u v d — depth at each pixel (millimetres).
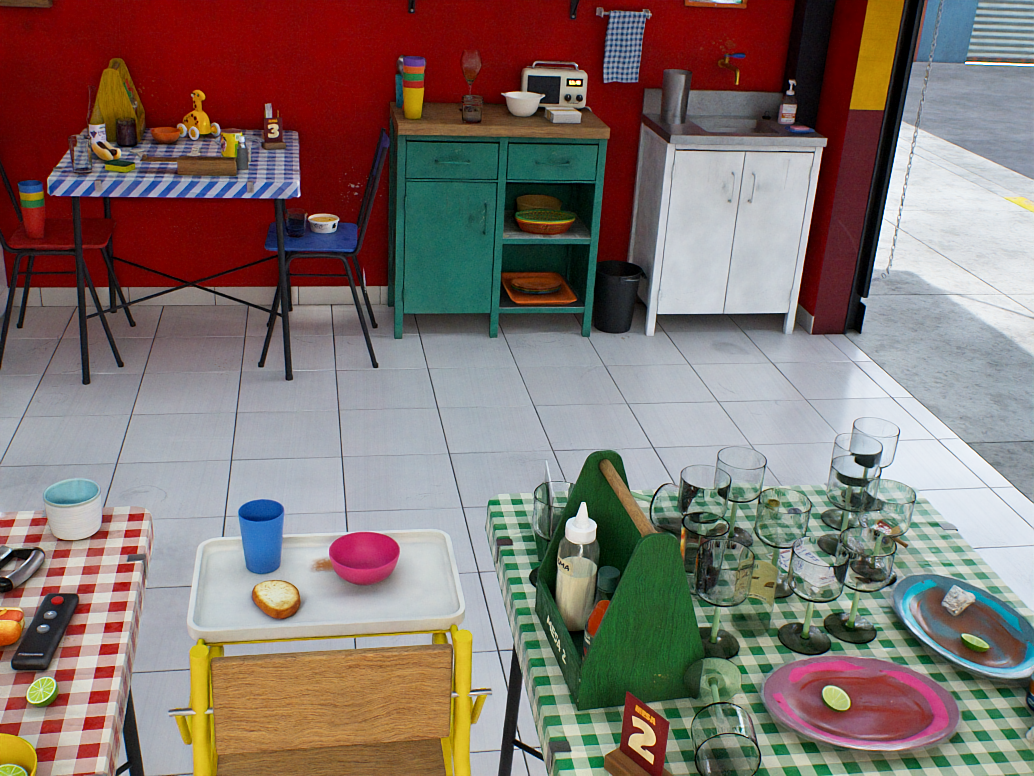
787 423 4096
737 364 4565
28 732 1428
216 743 1319
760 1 4693
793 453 3883
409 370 4333
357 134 4640
